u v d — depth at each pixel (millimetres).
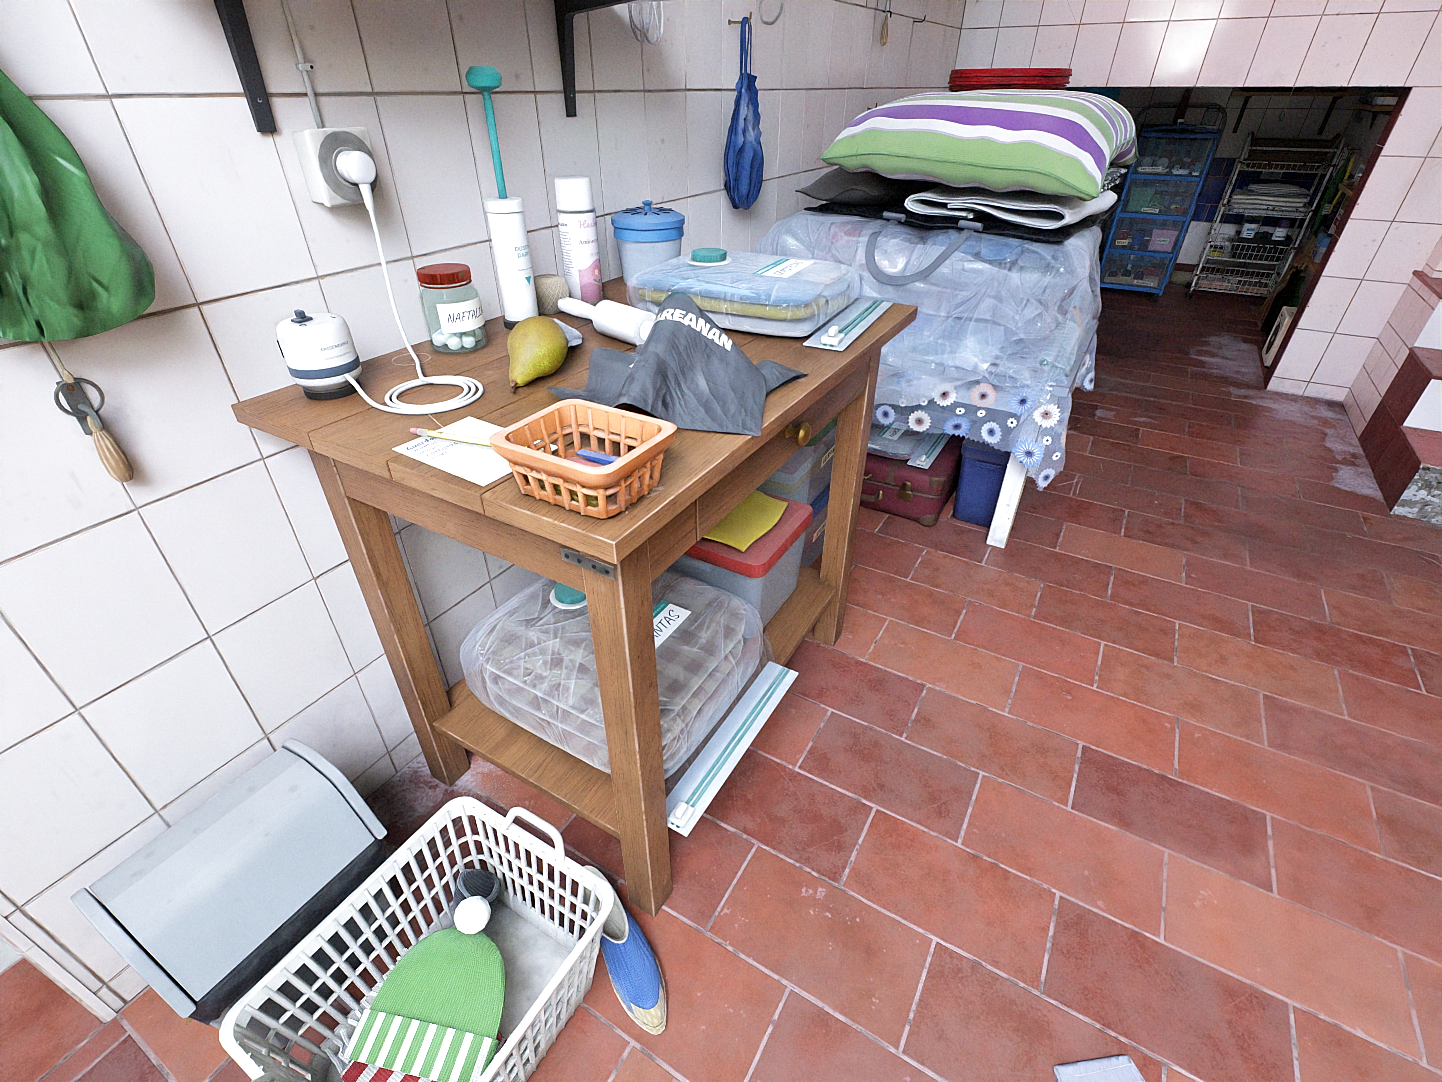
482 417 803
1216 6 2423
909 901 1084
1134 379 3003
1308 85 2402
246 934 801
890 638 1600
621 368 848
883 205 1824
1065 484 2215
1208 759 1311
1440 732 1364
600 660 773
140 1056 914
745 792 1253
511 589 1417
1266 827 1191
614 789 915
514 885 1108
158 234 742
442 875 1122
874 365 1210
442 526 814
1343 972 996
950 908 1075
